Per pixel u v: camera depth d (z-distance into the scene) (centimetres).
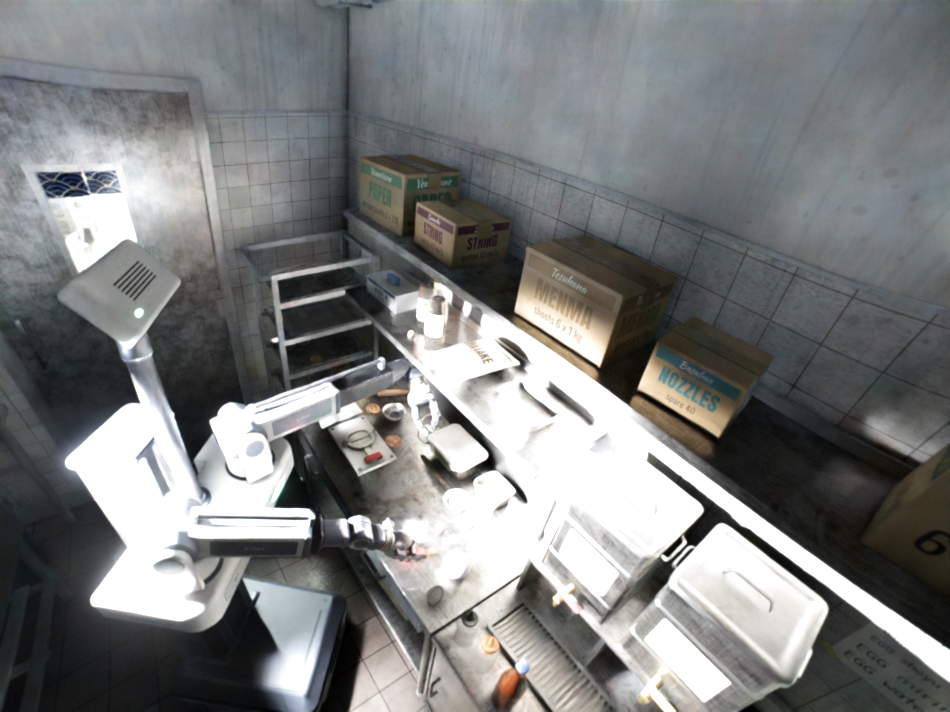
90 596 182.9
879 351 68.4
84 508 217.6
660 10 81.8
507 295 113.0
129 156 159.5
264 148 188.7
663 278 89.7
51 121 142.3
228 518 91.6
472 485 166.5
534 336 97.5
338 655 177.0
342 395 135.8
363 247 204.0
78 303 65.8
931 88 58.1
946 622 50.3
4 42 130.0
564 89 105.5
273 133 187.6
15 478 193.3
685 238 91.6
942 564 52.3
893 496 61.6
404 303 167.4
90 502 220.9
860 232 66.8
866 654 82.0
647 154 93.4
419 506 156.0
